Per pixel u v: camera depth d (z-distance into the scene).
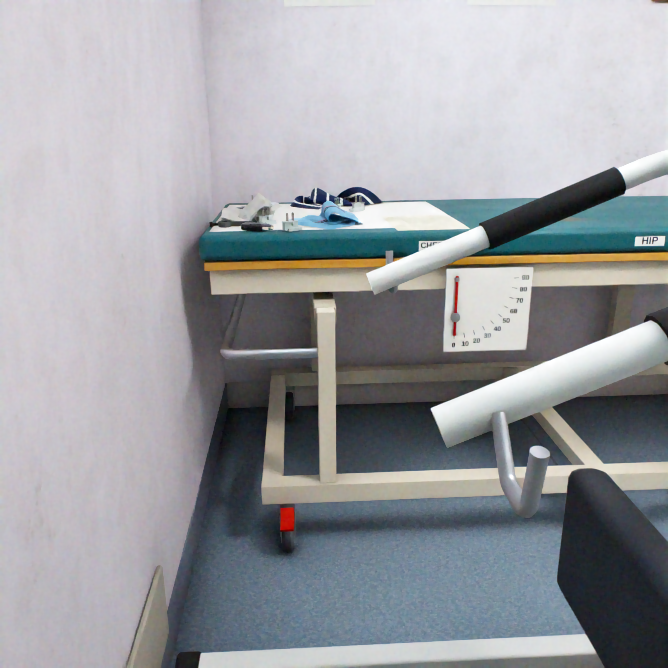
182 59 1.611
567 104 2.126
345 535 1.647
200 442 1.734
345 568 1.526
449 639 1.314
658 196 2.057
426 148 2.145
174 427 1.383
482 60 2.071
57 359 0.723
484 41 2.054
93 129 0.876
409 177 2.171
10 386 0.604
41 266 0.685
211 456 1.910
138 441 1.074
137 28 1.145
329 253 1.465
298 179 2.154
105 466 0.890
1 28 0.605
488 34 2.048
